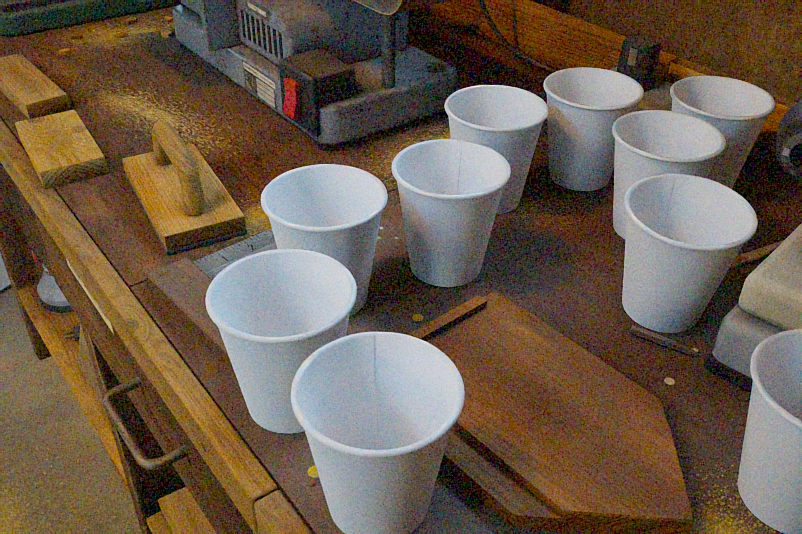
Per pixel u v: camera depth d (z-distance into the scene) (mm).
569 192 760
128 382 723
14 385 1719
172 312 610
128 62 1003
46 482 1514
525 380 528
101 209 726
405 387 463
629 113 684
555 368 538
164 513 1202
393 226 710
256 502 471
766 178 786
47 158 763
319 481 484
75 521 1445
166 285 611
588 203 745
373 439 485
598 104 775
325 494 444
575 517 447
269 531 462
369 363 458
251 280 515
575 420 500
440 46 958
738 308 544
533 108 715
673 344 578
